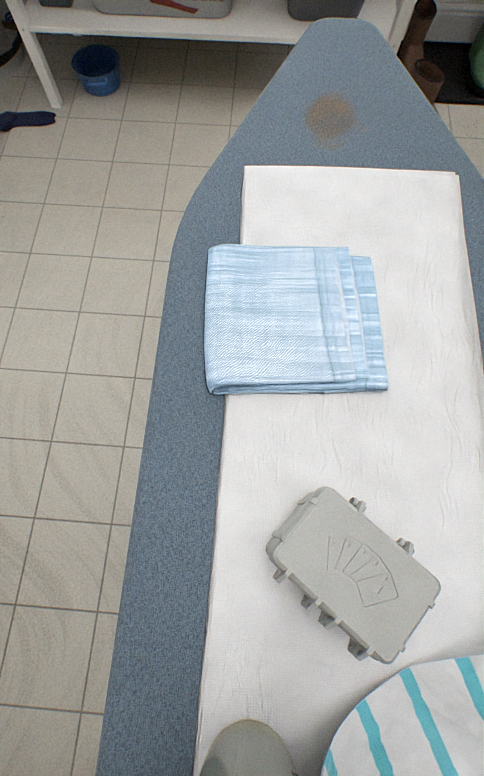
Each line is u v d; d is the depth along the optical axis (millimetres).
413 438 350
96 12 1436
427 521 328
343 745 262
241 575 317
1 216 1517
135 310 1386
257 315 380
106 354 1333
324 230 422
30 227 1500
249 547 324
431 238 417
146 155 1611
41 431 1250
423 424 354
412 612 252
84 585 1110
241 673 296
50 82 1596
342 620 251
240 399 364
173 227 1497
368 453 347
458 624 304
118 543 1145
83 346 1343
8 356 1333
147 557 324
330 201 433
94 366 1320
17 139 1642
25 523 1163
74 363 1323
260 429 355
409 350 377
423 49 1798
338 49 516
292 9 1384
